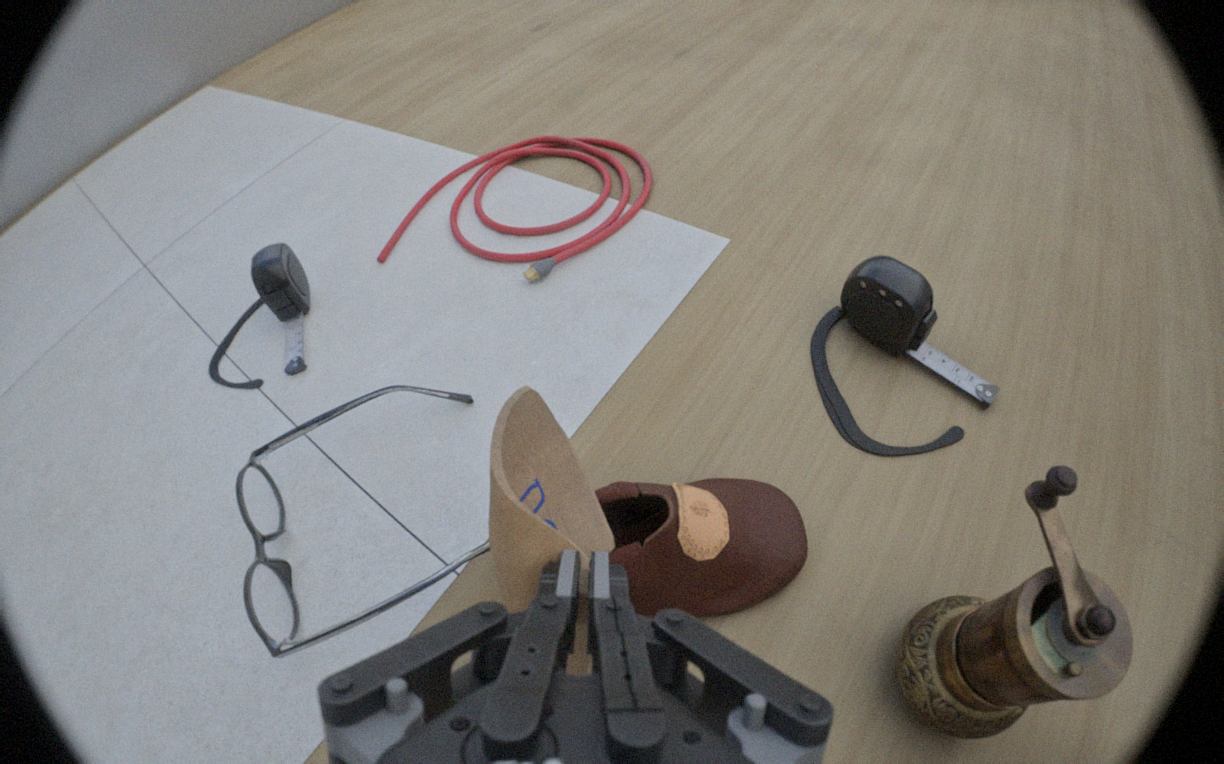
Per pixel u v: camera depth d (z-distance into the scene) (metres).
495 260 0.419
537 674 0.117
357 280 0.431
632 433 0.314
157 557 0.297
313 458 0.329
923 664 0.191
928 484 0.272
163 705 0.241
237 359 0.395
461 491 0.304
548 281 0.400
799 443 0.297
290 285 0.386
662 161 0.480
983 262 0.363
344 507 0.306
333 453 0.330
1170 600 0.210
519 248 0.427
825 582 0.250
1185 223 0.366
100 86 0.736
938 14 0.659
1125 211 0.381
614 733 0.097
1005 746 0.193
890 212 0.405
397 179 0.521
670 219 0.427
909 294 0.288
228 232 0.514
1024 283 0.346
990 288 0.347
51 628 0.270
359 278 0.432
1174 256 0.345
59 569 0.297
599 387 0.336
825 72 0.562
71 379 0.414
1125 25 0.639
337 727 0.108
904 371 0.316
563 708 0.114
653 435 0.312
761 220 0.415
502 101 0.599
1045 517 0.149
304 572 0.283
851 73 0.556
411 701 0.120
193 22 0.816
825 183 0.436
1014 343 0.317
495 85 0.630
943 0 0.696
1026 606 0.141
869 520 0.265
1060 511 0.250
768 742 0.112
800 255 0.386
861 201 0.417
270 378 0.377
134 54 0.759
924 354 0.316
